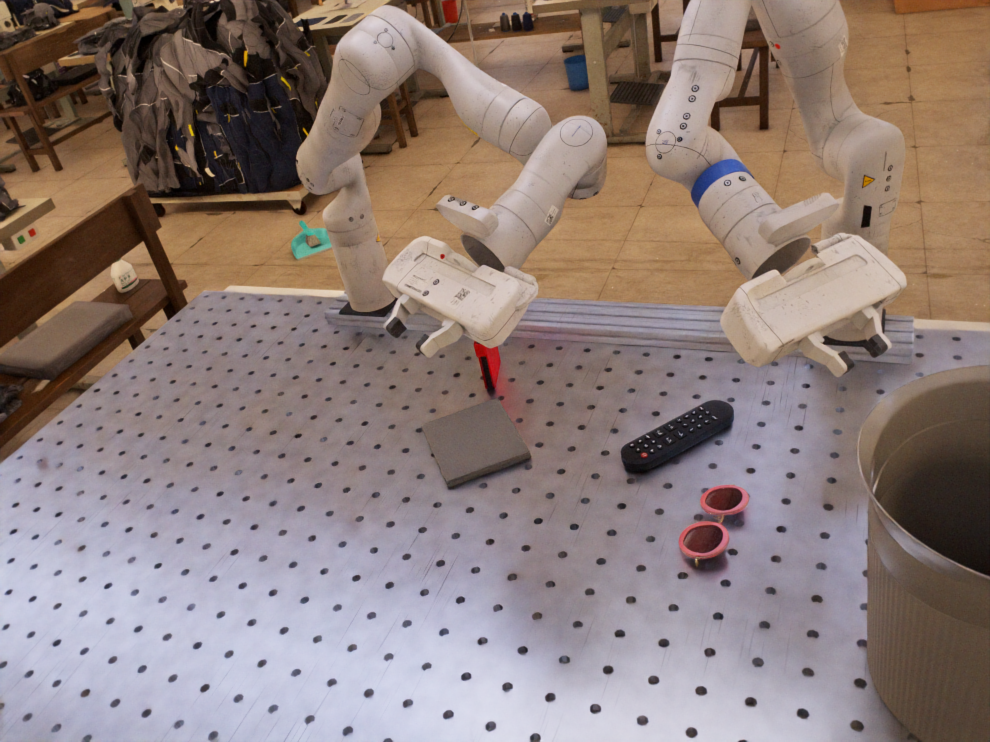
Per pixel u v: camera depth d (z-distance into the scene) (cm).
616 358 142.3
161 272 278.4
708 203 90.7
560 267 342.9
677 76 92.8
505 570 109.0
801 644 92.5
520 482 121.9
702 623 97.0
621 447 124.0
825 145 115.8
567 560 108.4
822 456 115.0
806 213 82.8
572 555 108.9
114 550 126.0
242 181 429.3
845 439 116.9
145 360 171.7
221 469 137.4
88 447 149.7
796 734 84.4
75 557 126.3
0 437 230.0
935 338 131.1
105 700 103.6
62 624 115.4
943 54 459.6
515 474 123.5
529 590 105.6
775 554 103.1
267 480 132.9
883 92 431.0
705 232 344.6
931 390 80.9
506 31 551.2
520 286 91.2
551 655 97.3
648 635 97.0
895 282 86.9
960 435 84.0
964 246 301.4
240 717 98.1
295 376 156.6
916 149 371.2
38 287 238.1
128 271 290.5
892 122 399.0
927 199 333.6
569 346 147.8
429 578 110.2
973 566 92.8
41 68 640.5
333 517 123.1
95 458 146.5
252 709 98.7
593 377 139.2
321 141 132.6
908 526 89.2
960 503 88.7
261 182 425.5
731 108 450.7
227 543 122.7
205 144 433.3
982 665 69.3
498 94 102.5
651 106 475.2
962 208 323.1
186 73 411.2
